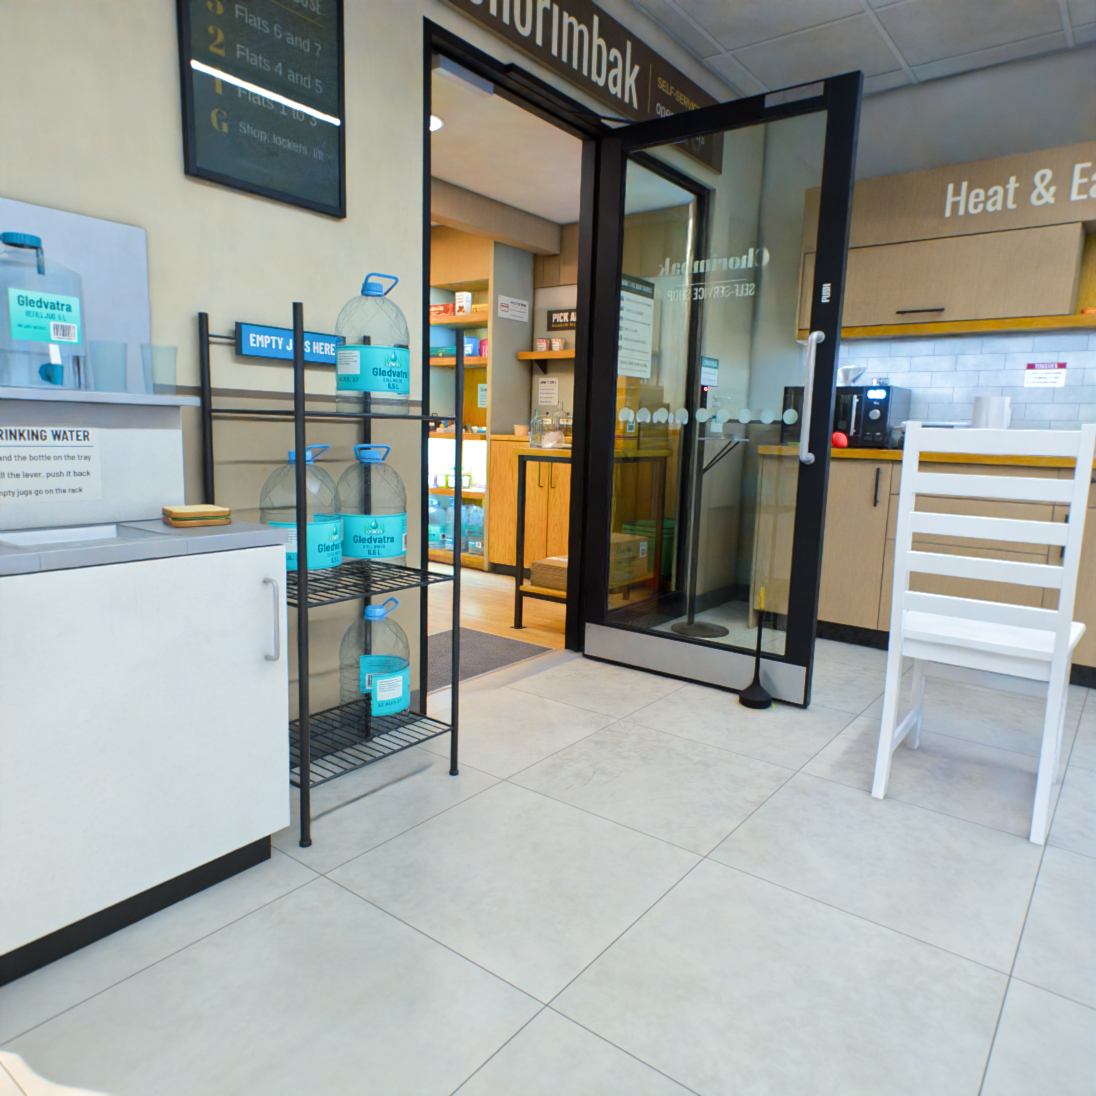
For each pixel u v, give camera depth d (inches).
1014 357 142.35
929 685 122.41
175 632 57.31
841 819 78.98
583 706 108.37
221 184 73.58
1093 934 62.27
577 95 114.33
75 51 63.37
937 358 149.77
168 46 68.88
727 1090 46.37
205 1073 46.56
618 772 87.98
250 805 63.99
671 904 63.98
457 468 81.17
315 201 80.92
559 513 186.21
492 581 192.79
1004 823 79.42
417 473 97.48
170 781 58.32
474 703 108.28
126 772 55.66
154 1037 49.13
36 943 54.54
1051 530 72.77
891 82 147.57
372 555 79.65
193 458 74.51
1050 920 63.81
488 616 157.52
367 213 87.26
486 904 63.22
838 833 76.21
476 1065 47.55
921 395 152.02
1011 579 75.46
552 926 60.71
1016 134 139.63
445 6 92.96
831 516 142.39
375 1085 45.97
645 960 57.21
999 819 80.21
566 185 165.79
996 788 87.25
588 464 129.25
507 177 161.66
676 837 74.42
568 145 142.38
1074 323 128.98
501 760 90.19
